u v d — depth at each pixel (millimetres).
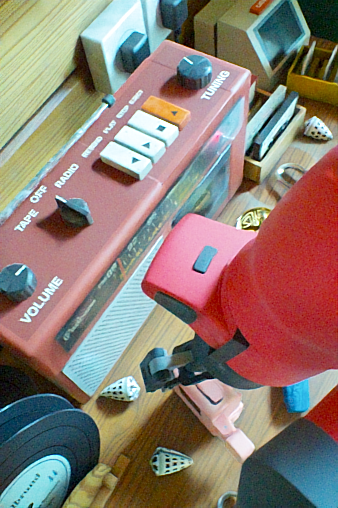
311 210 191
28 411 411
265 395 523
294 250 202
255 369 286
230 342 271
